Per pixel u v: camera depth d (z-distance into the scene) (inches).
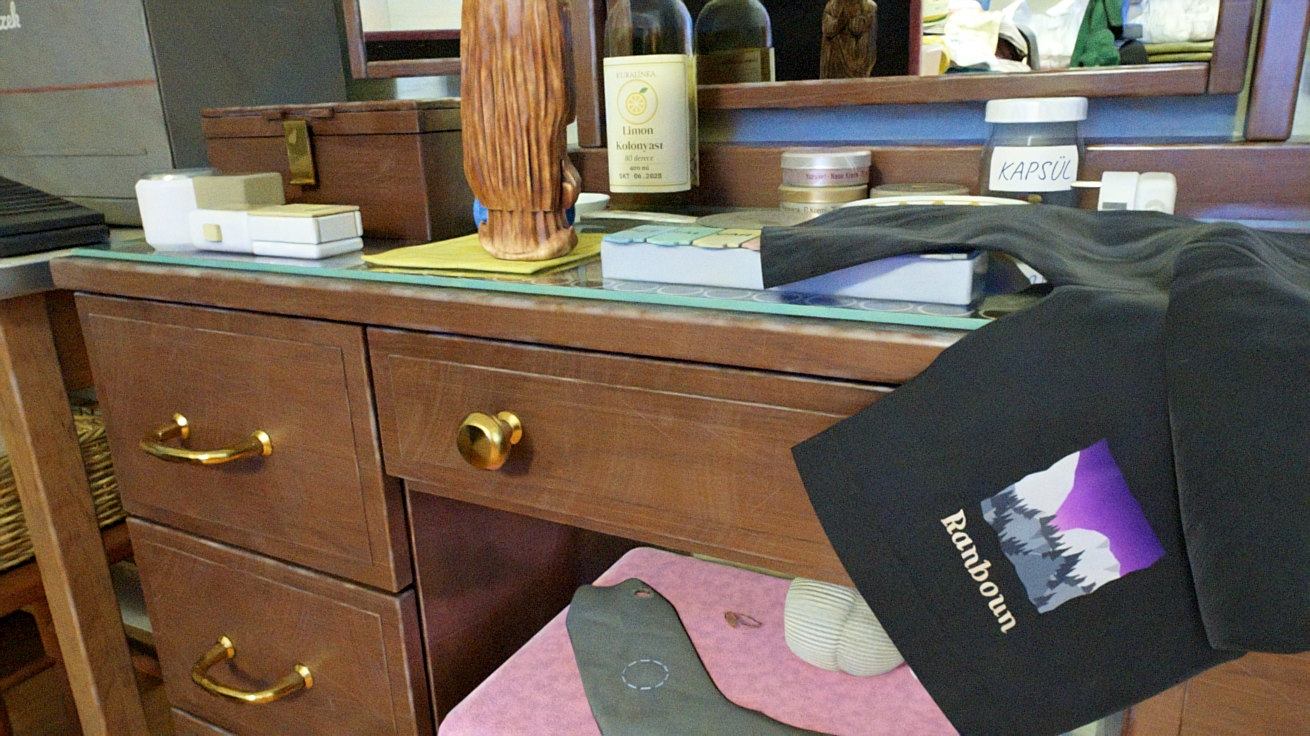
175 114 31.74
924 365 14.92
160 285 24.43
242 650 28.42
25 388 28.75
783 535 17.65
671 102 27.87
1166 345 13.15
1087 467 13.79
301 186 27.13
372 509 23.53
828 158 25.90
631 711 23.59
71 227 29.75
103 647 31.96
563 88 19.63
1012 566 14.57
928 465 14.64
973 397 14.34
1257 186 23.71
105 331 27.10
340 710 26.72
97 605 31.60
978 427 14.29
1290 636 11.31
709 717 23.21
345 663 25.93
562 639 27.16
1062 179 23.43
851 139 32.80
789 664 25.56
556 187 20.61
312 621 26.13
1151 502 13.75
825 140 32.44
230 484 26.19
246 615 27.74
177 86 31.69
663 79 27.62
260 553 26.92
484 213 25.05
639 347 17.53
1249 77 26.70
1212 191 24.22
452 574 25.92
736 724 22.90
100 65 32.15
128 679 32.93
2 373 28.53
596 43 32.48
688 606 28.67
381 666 25.14
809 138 33.53
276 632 27.20
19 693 54.92
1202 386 12.62
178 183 24.92
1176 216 20.22
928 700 23.84
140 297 26.18
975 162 26.87
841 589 24.64
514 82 19.56
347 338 22.16
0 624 62.56
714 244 17.50
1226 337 12.76
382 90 42.69
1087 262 16.73
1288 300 13.23
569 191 20.79
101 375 28.01
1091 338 13.67
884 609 15.43
